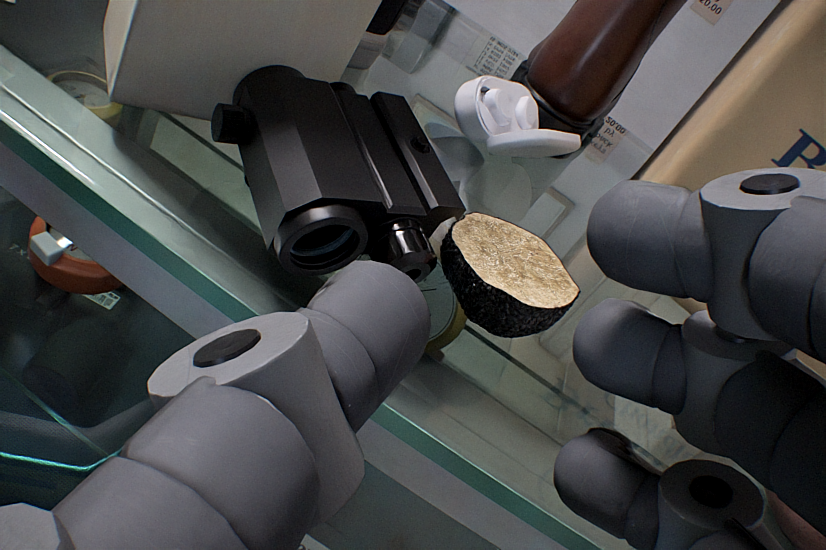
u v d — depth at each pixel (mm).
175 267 169
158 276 178
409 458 178
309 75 224
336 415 59
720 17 1867
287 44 210
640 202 70
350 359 63
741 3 1825
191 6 185
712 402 73
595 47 371
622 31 365
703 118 325
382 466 184
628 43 370
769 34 310
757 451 63
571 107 391
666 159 350
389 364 69
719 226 59
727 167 307
